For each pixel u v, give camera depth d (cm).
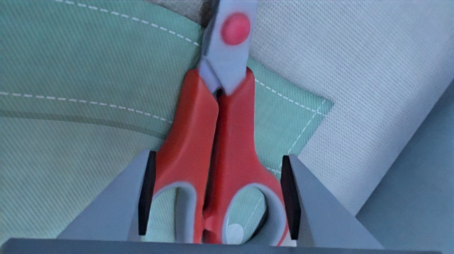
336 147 26.5
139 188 16.5
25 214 19.7
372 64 25.3
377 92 26.2
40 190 19.6
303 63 23.2
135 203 15.7
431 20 26.0
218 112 20.5
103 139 19.9
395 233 29.8
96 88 18.9
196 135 20.4
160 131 21.0
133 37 18.7
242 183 22.6
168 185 20.7
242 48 20.1
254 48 21.6
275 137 24.0
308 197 16.5
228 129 21.1
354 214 30.1
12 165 18.7
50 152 19.1
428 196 29.3
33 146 18.7
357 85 25.3
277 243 25.3
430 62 27.2
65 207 20.4
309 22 22.4
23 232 20.0
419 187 29.8
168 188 20.8
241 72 20.5
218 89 21.4
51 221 20.3
